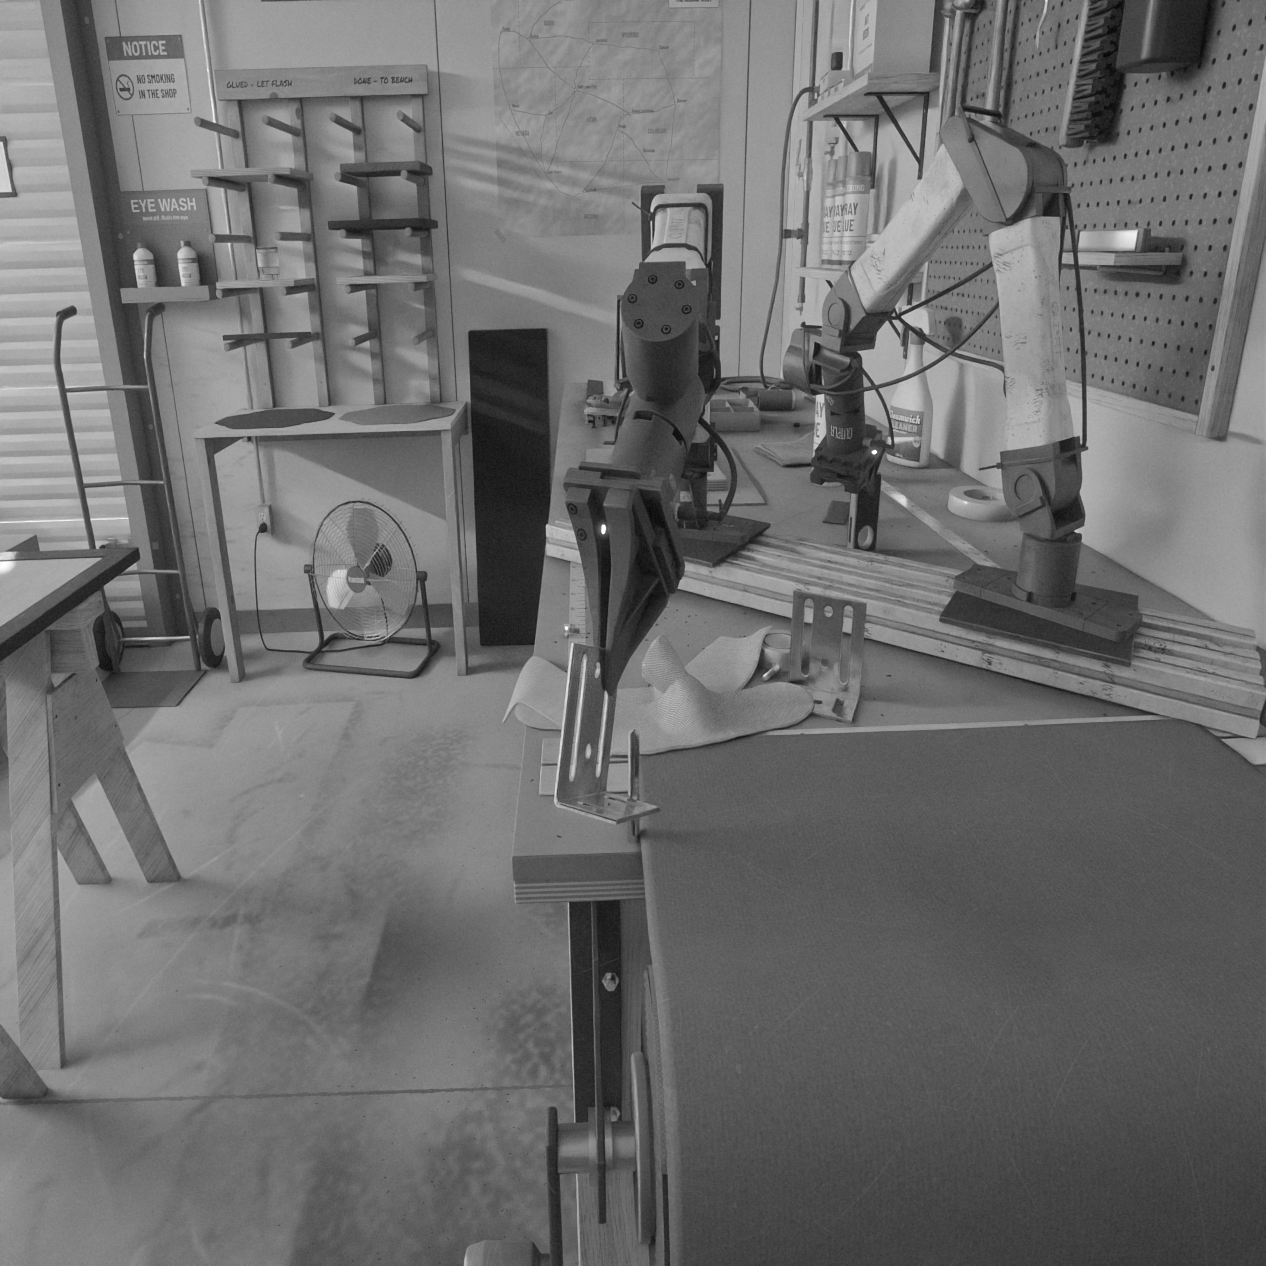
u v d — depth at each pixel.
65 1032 1.744
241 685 3.165
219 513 3.029
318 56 2.979
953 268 1.721
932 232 0.955
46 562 1.807
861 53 1.889
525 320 3.271
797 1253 0.450
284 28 2.949
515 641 3.435
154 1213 1.409
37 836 1.653
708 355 0.647
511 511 3.350
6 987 1.855
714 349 0.631
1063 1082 0.468
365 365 3.298
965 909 0.604
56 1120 1.564
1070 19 1.288
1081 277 1.277
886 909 0.605
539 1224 1.390
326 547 3.190
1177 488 1.111
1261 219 0.949
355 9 2.941
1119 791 0.708
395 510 3.471
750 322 3.302
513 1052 1.695
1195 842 0.653
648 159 3.117
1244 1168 0.455
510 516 3.353
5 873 2.204
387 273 3.202
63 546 3.389
